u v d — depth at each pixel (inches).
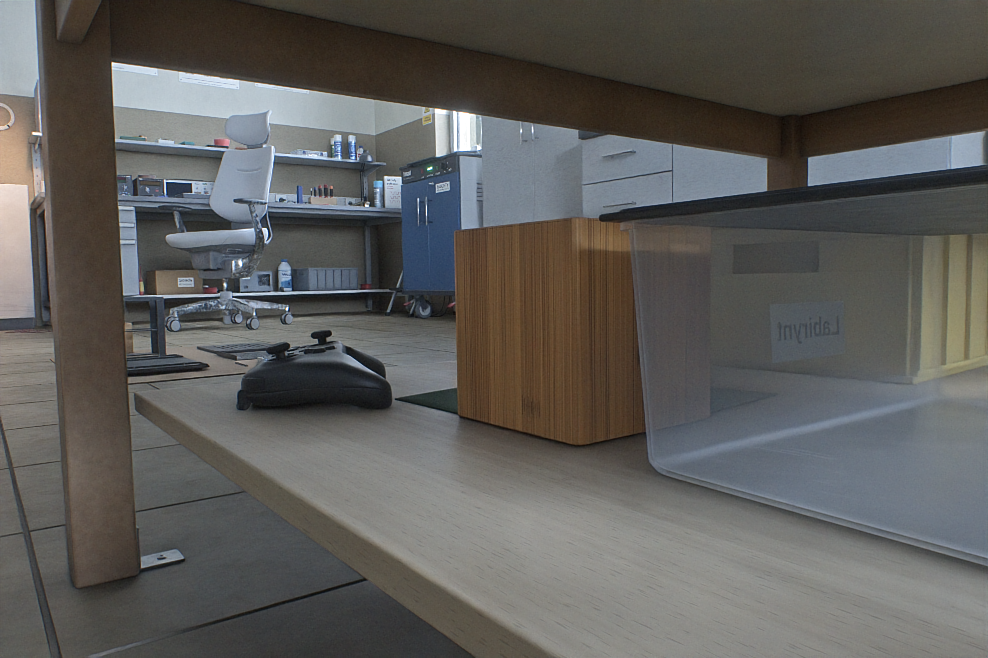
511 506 12.13
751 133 45.92
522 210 147.91
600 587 8.90
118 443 24.12
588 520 11.36
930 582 8.82
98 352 23.63
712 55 34.30
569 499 12.45
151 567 25.29
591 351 16.21
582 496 12.61
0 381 75.99
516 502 12.34
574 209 135.43
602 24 29.85
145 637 20.37
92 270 23.41
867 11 28.68
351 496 12.84
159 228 197.41
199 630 20.76
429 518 11.59
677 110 41.54
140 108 193.05
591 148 123.60
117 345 23.96
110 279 23.74
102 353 23.71
